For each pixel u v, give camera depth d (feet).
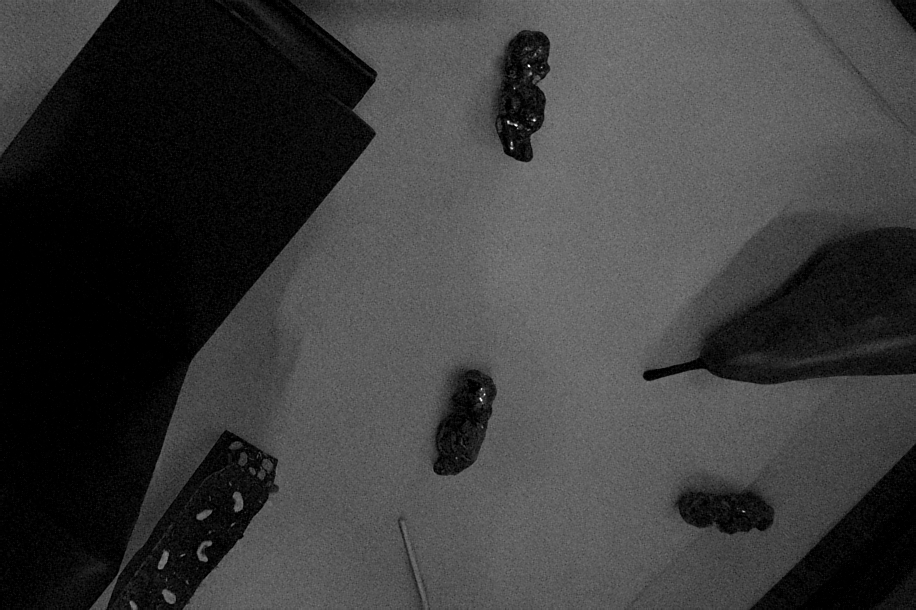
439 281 1.117
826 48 1.117
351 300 1.111
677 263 1.140
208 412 1.117
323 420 1.130
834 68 1.122
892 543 3.952
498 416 1.149
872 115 1.136
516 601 1.193
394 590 1.174
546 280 1.128
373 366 1.125
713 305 1.153
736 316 1.158
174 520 1.039
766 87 1.118
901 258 0.966
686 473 1.186
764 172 1.133
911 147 1.147
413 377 1.132
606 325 1.144
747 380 1.053
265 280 1.099
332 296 1.108
